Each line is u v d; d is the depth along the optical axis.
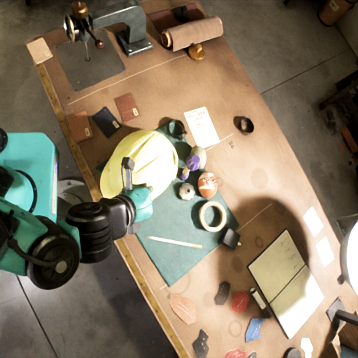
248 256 0.855
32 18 1.749
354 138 2.367
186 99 0.934
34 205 0.671
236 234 0.831
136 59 0.920
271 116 1.024
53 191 0.716
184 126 0.875
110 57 0.894
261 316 0.816
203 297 0.783
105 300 1.455
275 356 0.794
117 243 0.755
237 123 0.968
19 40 1.682
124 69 0.897
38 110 1.608
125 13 0.749
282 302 0.833
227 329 0.777
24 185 0.609
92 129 0.815
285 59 2.343
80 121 0.809
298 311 0.841
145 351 1.439
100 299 1.449
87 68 0.860
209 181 0.821
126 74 0.894
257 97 1.027
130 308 1.482
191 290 0.779
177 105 0.918
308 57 2.458
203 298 0.782
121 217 0.401
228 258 0.835
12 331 1.274
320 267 0.923
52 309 1.360
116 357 1.388
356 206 2.162
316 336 0.851
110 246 0.361
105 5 1.947
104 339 1.396
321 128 2.254
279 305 0.828
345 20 2.670
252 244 0.869
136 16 0.790
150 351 1.446
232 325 0.784
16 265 0.245
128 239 0.767
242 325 0.792
